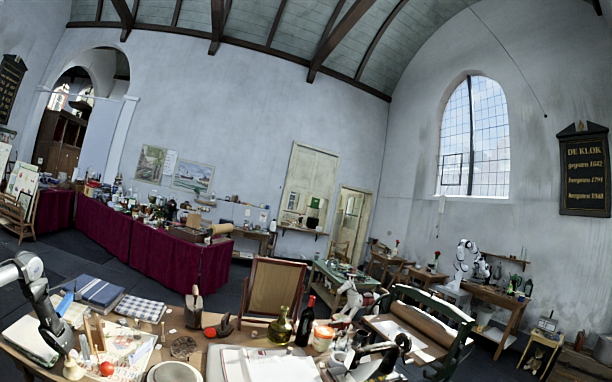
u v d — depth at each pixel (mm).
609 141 844
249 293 1101
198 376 556
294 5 4219
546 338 1073
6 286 794
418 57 4913
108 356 495
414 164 4745
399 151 5348
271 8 4256
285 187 5079
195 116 4486
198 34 4303
